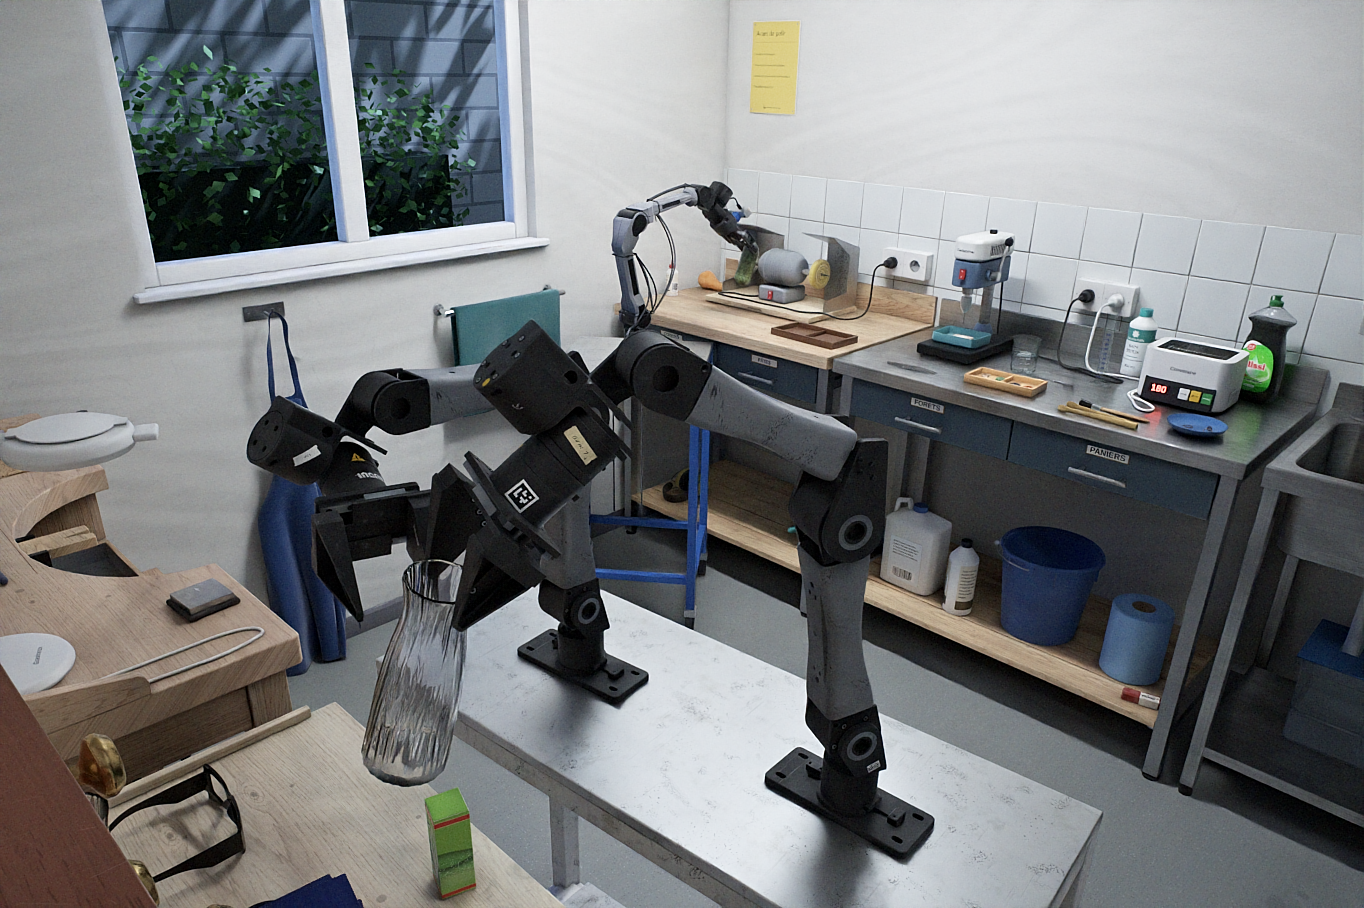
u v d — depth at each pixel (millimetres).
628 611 1501
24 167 2086
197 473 2550
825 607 962
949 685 2849
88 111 2139
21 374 2195
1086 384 2590
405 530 993
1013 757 2553
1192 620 2286
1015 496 3158
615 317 3463
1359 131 2263
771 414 842
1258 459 2143
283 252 2586
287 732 1266
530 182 3059
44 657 1257
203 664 1284
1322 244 2370
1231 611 2218
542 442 836
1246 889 2149
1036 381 2552
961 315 3093
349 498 934
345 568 894
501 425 3237
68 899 338
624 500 3784
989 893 995
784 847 1051
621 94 3185
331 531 896
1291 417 2365
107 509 2414
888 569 3051
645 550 3617
